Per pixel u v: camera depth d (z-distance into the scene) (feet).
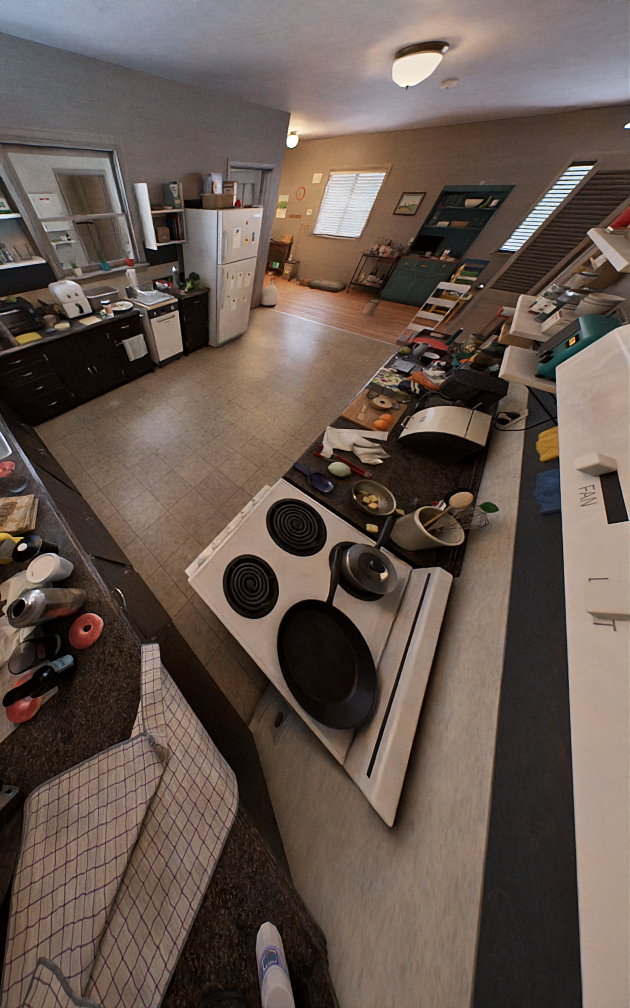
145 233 8.246
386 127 12.073
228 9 3.993
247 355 11.412
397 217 14.736
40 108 5.326
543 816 1.024
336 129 12.399
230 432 7.826
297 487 3.306
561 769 1.068
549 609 1.504
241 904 1.347
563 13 4.157
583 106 9.107
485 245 13.119
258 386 9.627
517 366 2.543
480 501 2.725
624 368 0.721
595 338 2.009
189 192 8.636
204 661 4.044
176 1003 1.184
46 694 1.909
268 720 3.223
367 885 1.328
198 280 9.921
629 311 2.852
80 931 1.275
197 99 7.217
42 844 1.467
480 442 3.035
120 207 7.652
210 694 3.057
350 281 18.469
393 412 4.183
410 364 5.312
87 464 6.953
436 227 13.450
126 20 4.232
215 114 7.780
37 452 5.158
